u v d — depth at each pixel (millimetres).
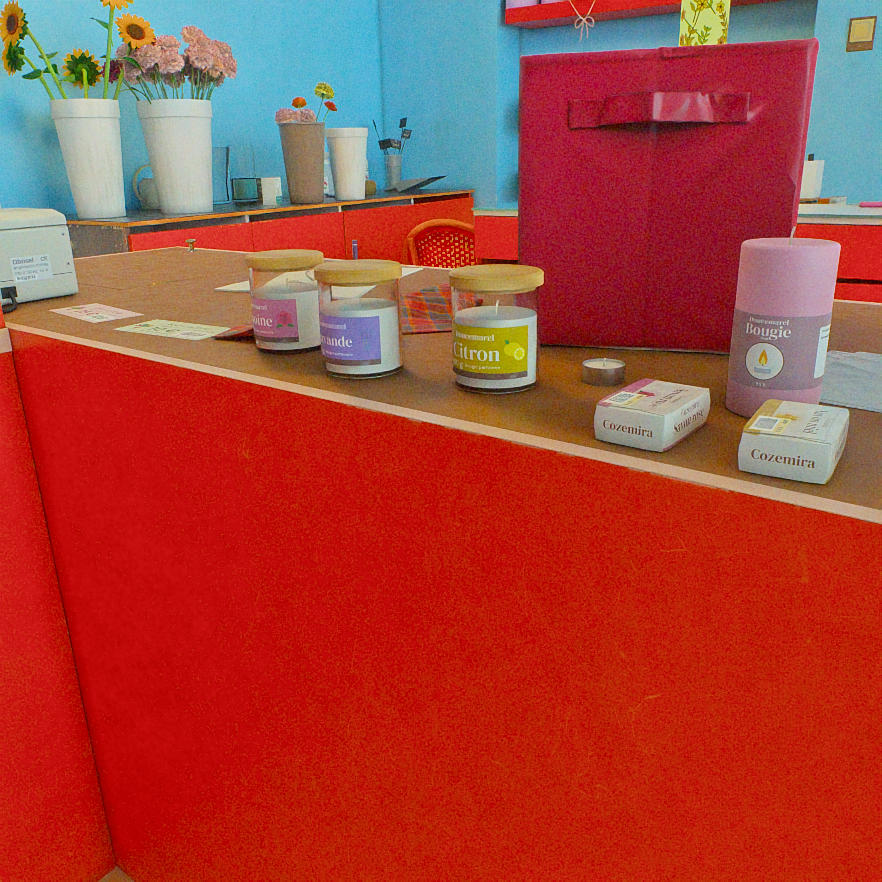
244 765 979
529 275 674
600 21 4166
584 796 647
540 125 793
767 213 758
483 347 688
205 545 894
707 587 528
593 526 569
